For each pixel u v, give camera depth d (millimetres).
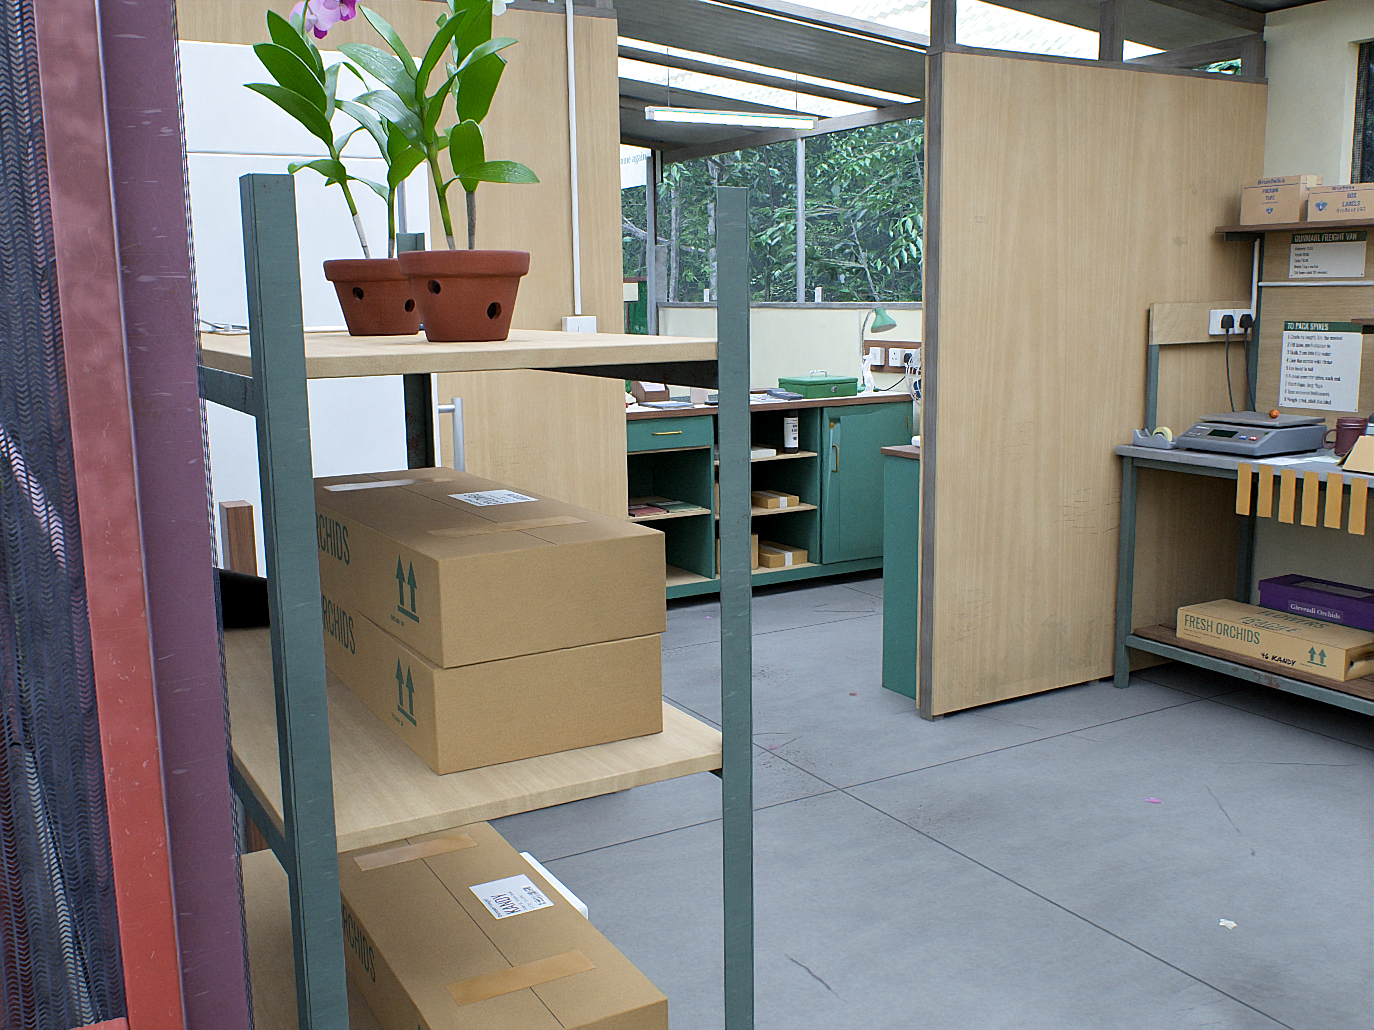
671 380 1358
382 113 1246
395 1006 1462
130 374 784
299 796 1077
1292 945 2799
